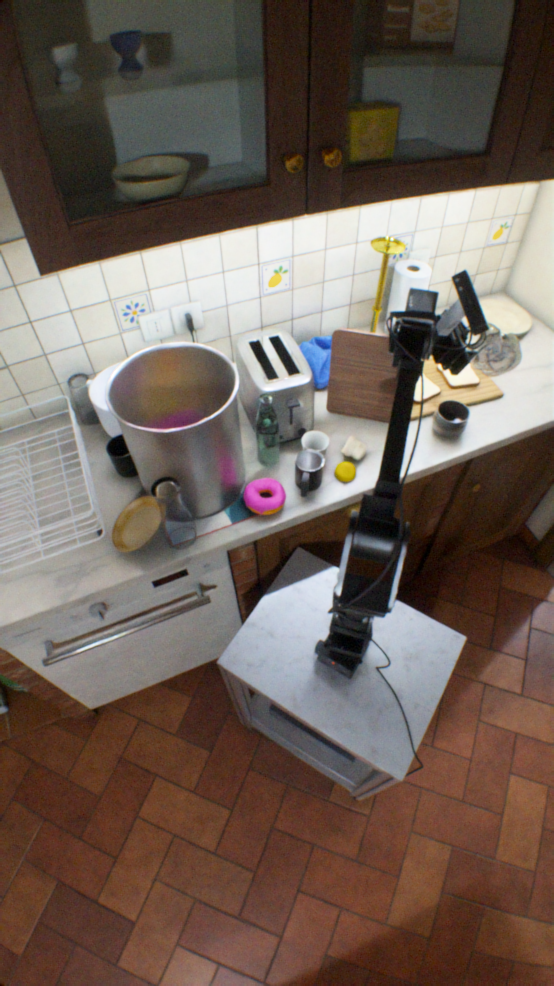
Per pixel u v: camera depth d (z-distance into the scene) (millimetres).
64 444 1323
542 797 1552
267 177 819
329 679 1095
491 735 1684
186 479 1049
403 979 1247
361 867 1448
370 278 1490
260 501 1156
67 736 1688
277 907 1383
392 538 654
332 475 1252
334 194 888
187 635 1499
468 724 1710
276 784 1603
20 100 583
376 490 707
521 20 732
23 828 1498
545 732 1682
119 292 1199
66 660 1302
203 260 1228
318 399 1423
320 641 1083
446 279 1620
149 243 821
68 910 1356
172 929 1339
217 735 1700
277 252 1296
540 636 1902
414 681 1090
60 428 1326
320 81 722
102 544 1132
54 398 1253
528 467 1602
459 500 1560
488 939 1303
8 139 614
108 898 1385
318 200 885
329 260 1382
